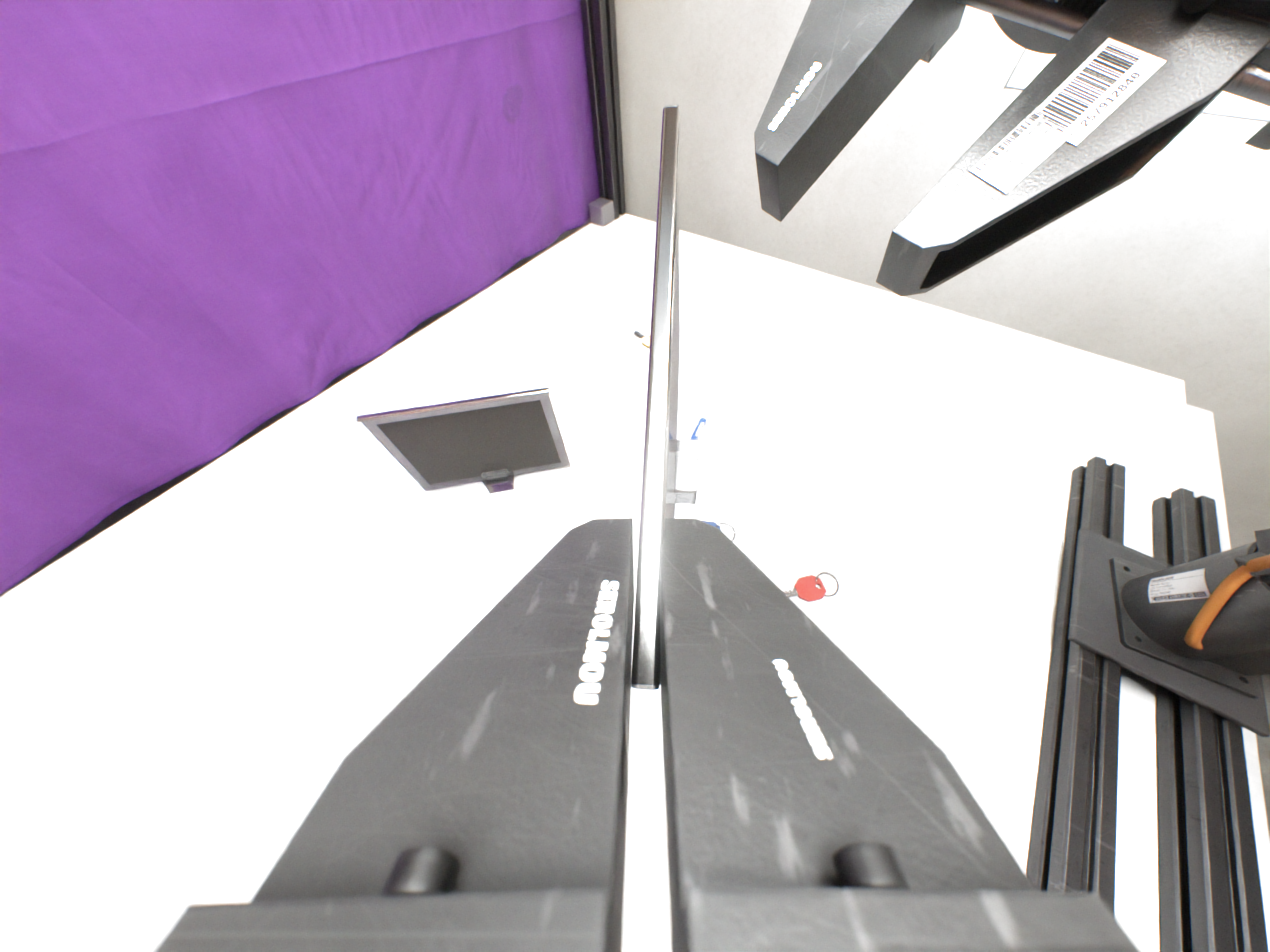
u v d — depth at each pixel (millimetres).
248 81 387
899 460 481
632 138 860
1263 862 283
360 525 441
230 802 308
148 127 355
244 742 330
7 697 351
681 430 512
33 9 293
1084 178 112
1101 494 415
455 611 387
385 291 577
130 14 321
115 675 360
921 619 377
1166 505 427
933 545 419
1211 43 88
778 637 64
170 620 386
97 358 388
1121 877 278
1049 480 462
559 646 62
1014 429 505
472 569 411
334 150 462
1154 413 517
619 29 736
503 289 699
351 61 437
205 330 442
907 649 362
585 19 615
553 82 637
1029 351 588
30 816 305
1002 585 394
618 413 530
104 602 397
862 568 406
